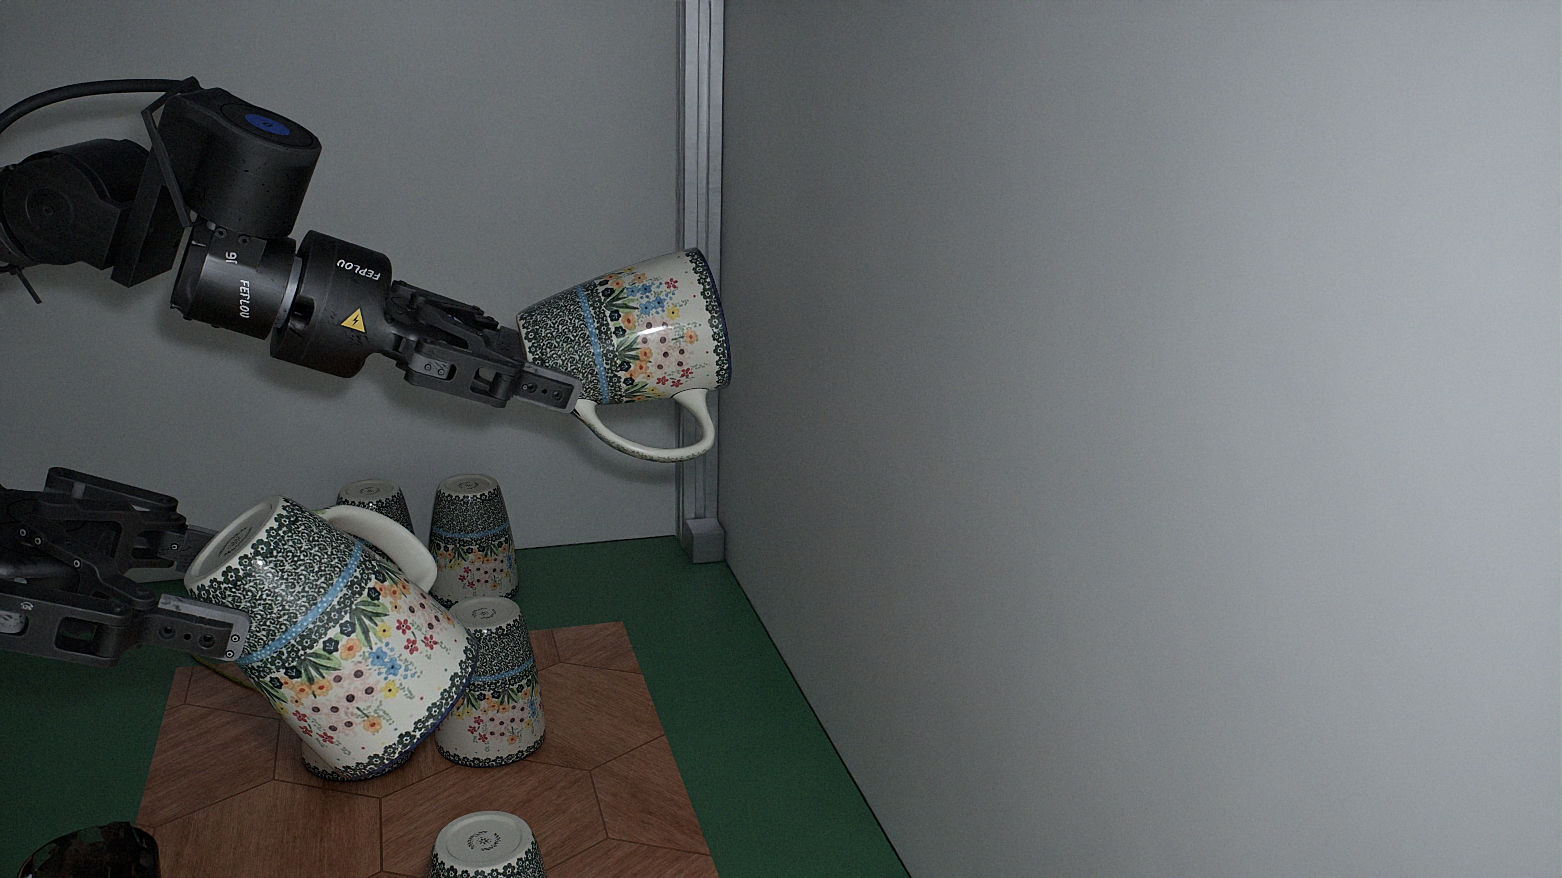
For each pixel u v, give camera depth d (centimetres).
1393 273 44.9
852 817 101.5
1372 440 46.5
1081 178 64.8
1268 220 51.2
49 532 55.4
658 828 99.4
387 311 74.5
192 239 69.9
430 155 129.0
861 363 97.6
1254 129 51.6
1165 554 59.9
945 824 87.9
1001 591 77.0
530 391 77.0
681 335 78.8
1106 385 63.9
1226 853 56.8
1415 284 43.9
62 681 116.4
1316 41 47.7
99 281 124.4
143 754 106.3
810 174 106.1
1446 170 42.2
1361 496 47.2
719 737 111.4
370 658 59.1
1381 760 47.1
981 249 76.4
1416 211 43.6
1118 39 60.6
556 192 133.6
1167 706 60.6
